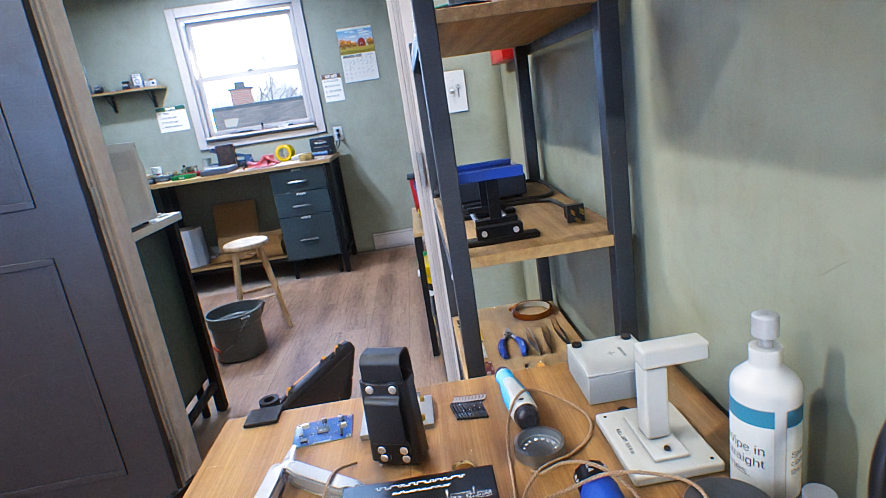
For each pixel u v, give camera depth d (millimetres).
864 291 357
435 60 631
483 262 698
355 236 4780
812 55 369
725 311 535
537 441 531
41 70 1374
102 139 1593
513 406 557
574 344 638
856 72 336
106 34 4228
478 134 1566
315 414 647
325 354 2823
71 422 1598
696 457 468
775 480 398
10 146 1402
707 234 545
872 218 341
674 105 570
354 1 4317
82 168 1486
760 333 387
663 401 483
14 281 1484
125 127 4405
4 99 1378
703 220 549
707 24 487
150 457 1657
